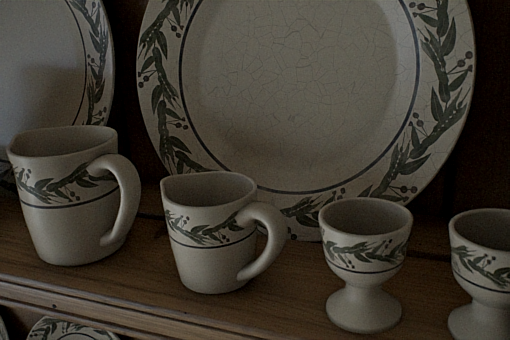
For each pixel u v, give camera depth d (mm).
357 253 272
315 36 386
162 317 329
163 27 421
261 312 314
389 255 272
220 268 322
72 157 342
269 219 304
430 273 341
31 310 375
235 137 421
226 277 326
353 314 295
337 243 276
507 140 376
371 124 378
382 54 370
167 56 425
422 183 355
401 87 366
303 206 396
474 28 359
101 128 398
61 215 354
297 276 347
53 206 352
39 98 493
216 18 414
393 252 273
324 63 386
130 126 499
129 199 347
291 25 392
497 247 289
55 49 479
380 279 279
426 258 366
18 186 361
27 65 493
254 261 328
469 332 277
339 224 309
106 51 442
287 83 399
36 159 339
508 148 377
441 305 310
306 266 357
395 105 369
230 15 410
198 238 313
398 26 361
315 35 386
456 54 340
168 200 316
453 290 323
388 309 297
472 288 263
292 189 402
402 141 364
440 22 343
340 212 308
